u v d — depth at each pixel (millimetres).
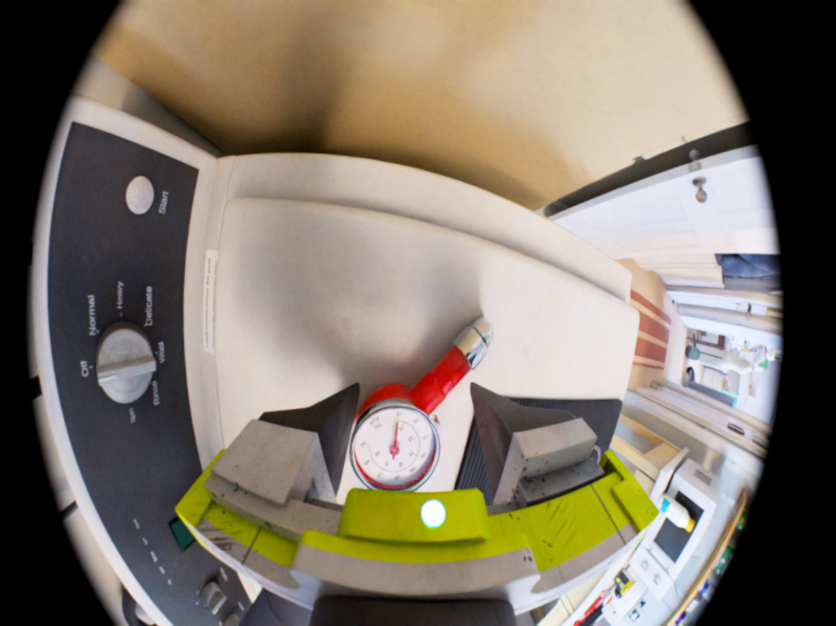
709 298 675
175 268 115
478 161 222
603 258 168
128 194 56
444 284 134
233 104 143
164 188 88
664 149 69
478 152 206
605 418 156
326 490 71
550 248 163
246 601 162
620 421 846
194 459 135
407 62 117
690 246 419
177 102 103
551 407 146
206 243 142
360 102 165
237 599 146
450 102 149
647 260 1026
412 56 112
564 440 56
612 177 615
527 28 66
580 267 167
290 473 52
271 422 74
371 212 130
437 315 136
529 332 141
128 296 72
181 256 119
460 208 155
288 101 158
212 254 144
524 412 78
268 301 128
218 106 138
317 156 144
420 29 89
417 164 263
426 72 124
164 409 107
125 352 65
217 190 138
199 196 126
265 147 238
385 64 121
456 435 145
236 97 135
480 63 104
